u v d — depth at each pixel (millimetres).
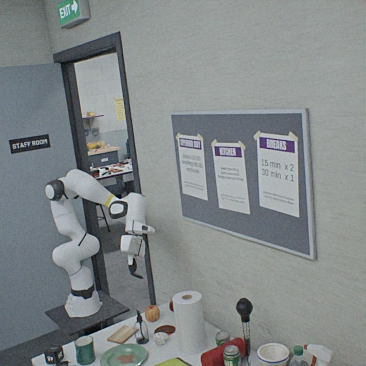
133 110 2424
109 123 8412
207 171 1953
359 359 1499
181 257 2320
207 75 1852
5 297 3102
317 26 1373
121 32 2361
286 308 1743
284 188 1595
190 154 2032
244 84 1684
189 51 1918
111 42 2448
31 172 3103
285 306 1745
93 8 2568
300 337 1711
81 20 2668
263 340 1900
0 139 2975
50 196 2305
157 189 2383
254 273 1860
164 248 2450
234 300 2014
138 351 2008
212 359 1771
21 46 3118
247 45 1631
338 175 1420
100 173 6040
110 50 2605
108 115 8384
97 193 2257
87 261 3390
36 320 3234
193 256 2223
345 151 1381
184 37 1927
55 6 3017
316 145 1467
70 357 2047
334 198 1450
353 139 1349
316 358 1497
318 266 1565
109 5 2409
